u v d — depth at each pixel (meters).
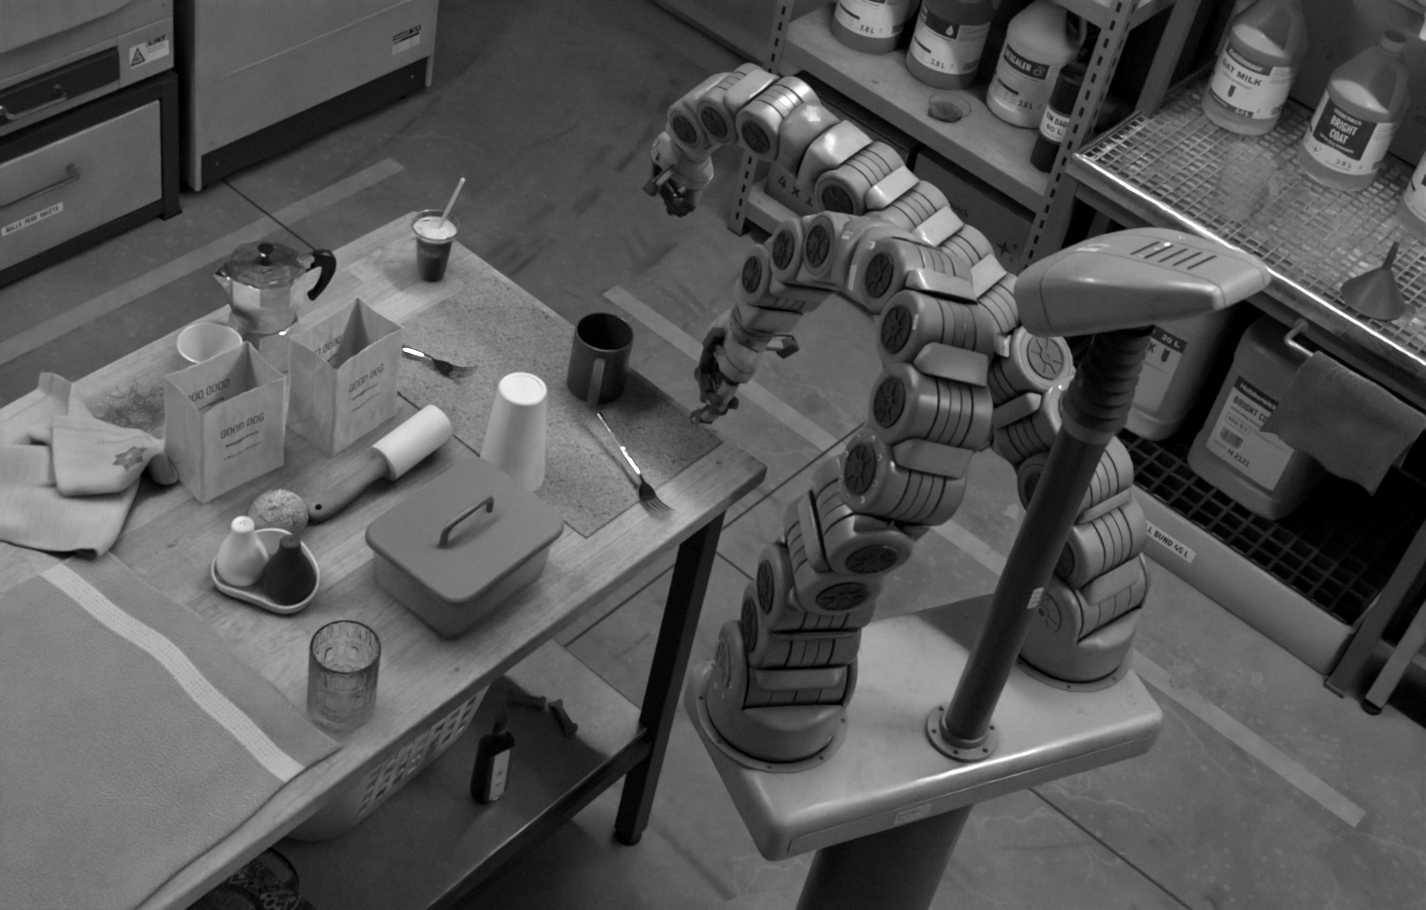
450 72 4.753
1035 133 4.052
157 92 3.949
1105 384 1.994
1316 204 3.663
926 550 3.874
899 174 2.442
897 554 2.061
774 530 3.838
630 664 3.529
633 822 3.199
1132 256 1.908
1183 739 3.641
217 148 4.186
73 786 2.133
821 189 2.454
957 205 4.124
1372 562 3.896
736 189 4.430
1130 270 1.880
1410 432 3.340
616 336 2.733
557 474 2.610
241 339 2.563
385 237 2.902
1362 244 3.586
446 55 4.802
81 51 3.721
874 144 2.471
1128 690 2.516
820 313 4.347
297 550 2.326
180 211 4.188
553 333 2.812
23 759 2.147
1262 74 3.688
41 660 2.245
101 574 2.348
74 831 2.093
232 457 2.457
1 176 3.745
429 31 4.510
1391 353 3.385
